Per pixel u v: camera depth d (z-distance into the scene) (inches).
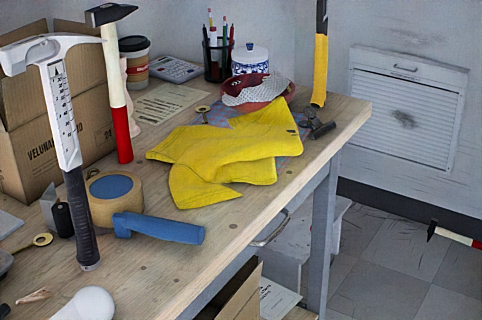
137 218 34.89
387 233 92.23
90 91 41.08
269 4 80.46
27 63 25.53
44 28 44.57
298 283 76.66
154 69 57.75
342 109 50.49
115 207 35.72
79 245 32.49
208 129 46.27
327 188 55.21
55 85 27.24
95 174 42.54
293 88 49.63
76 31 43.44
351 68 84.72
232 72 54.27
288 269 76.24
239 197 39.55
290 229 77.94
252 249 43.74
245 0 74.79
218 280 40.36
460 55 76.55
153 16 60.23
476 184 85.29
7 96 34.55
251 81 52.82
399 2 77.58
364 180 96.92
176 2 62.78
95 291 28.84
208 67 55.23
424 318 76.30
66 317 28.41
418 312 77.32
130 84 54.84
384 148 88.95
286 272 76.75
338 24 84.78
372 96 85.19
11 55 24.40
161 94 54.00
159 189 40.62
